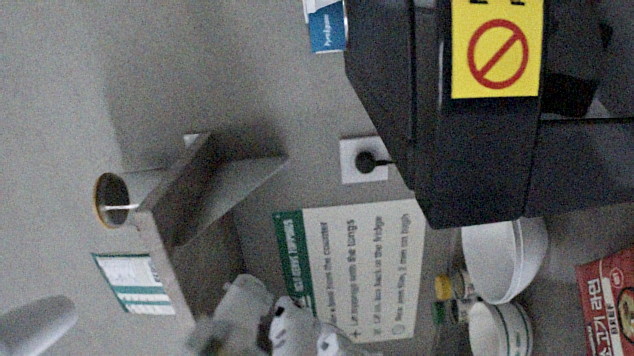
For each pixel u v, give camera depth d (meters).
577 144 0.123
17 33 0.512
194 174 0.504
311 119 0.609
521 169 0.128
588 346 0.330
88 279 0.793
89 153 0.633
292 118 0.608
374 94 0.257
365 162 0.608
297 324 0.103
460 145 0.124
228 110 0.600
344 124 0.613
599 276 0.308
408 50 0.140
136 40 0.537
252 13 0.525
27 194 0.677
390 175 0.659
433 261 0.757
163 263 0.395
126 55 0.549
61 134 0.612
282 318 0.109
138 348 0.921
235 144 0.629
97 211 0.533
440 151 0.125
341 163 0.637
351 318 0.834
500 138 0.122
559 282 0.431
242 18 0.528
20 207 0.694
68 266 0.775
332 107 0.599
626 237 0.296
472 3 0.100
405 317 0.836
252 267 0.761
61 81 0.563
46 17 0.504
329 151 0.636
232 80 0.576
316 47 0.376
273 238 0.724
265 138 0.624
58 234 0.728
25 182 0.662
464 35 0.105
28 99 0.575
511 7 0.100
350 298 0.801
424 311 0.833
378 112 0.236
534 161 0.128
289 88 0.583
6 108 0.580
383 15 0.177
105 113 0.596
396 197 0.680
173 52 0.550
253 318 0.089
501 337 0.494
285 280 0.773
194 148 0.537
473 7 0.101
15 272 0.798
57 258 0.764
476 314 0.620
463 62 0.109
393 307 0.818
